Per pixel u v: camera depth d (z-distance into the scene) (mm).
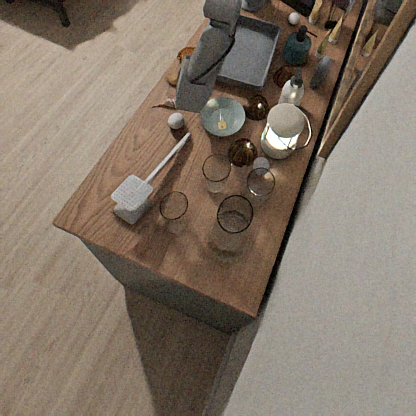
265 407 470
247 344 932
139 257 853
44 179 1692
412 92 382
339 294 354
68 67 2060
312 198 818
